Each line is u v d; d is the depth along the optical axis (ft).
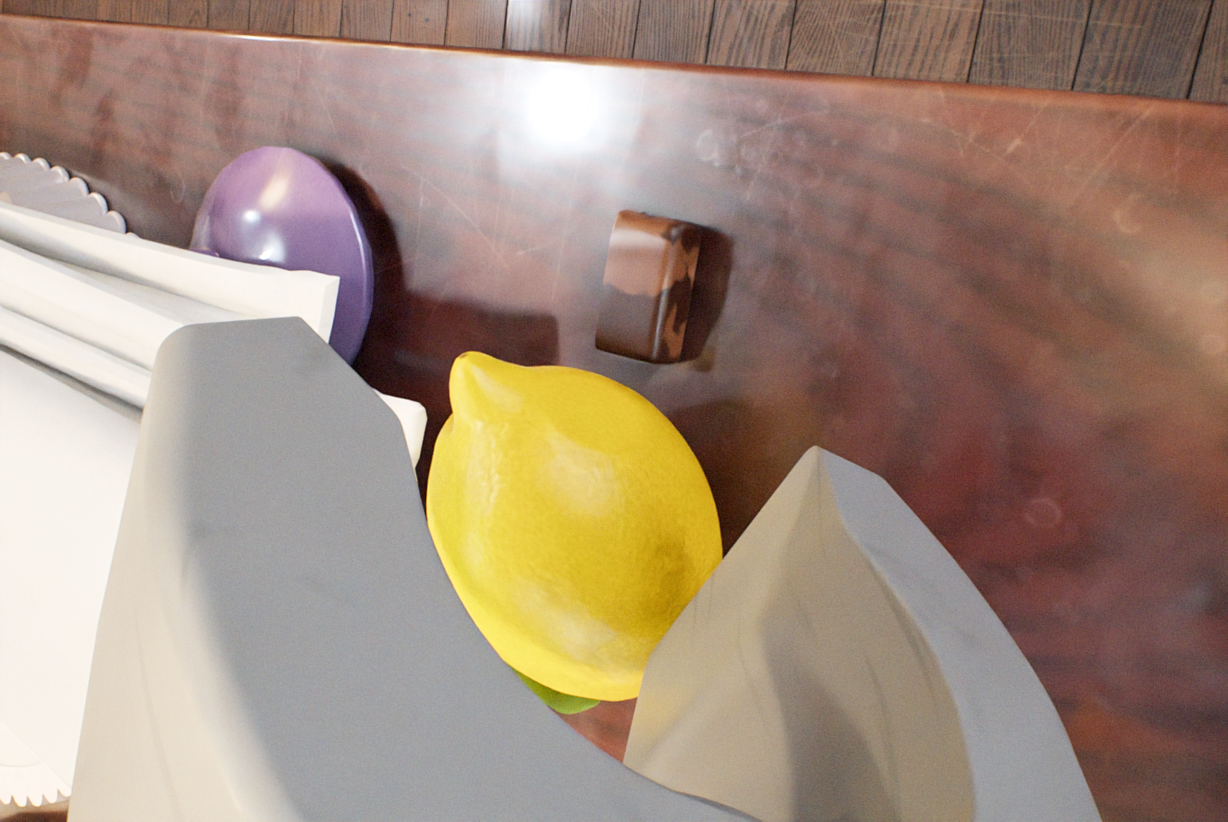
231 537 0.296
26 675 0.835
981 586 0.675
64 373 0.882
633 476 0.622
